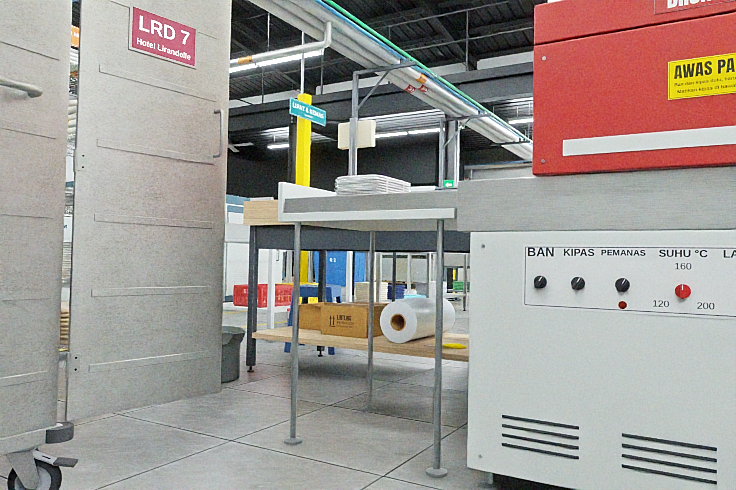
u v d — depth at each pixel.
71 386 1.503
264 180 15.797
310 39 15.598
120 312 1.602
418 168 13.472
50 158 1.457
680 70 1.366
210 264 1.823
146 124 1.663
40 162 1.435
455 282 8.676
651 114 1.395
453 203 1.718
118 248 1.599
